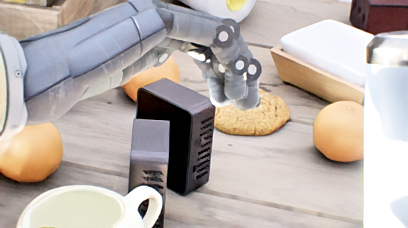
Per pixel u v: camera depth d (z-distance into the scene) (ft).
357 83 3.808
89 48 2.090
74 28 2.148
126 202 2.844
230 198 3.377
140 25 2.122
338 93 3.862
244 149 3.615
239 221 3.258
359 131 3.499
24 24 3.584
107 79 2.298
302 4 4.678
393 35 2.504
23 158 3.254
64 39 2.113
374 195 2.530
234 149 3.610
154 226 3.081
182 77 4.021
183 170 3.315
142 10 2.151
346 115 3.511
